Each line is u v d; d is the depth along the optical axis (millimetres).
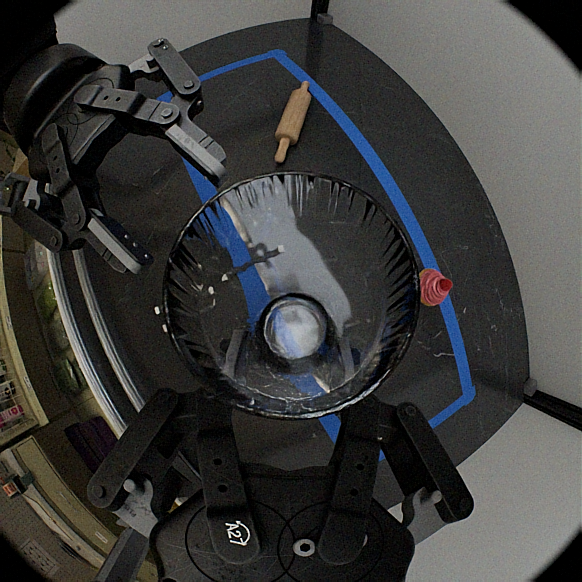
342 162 369
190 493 364
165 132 75
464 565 125
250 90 357
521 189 268
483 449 390
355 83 360
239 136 362
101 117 61
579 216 147
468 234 380
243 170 366
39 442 547
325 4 264
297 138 340
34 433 563
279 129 328
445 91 285
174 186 364
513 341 394
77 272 345
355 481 53
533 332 369
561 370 270
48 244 70
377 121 366
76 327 363
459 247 380
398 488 402
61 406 853
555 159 146
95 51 165
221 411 77
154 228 367
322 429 389
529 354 396
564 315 250
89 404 956
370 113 364
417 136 368
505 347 394
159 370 378
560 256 229
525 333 395
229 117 360
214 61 348
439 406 394
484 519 202
